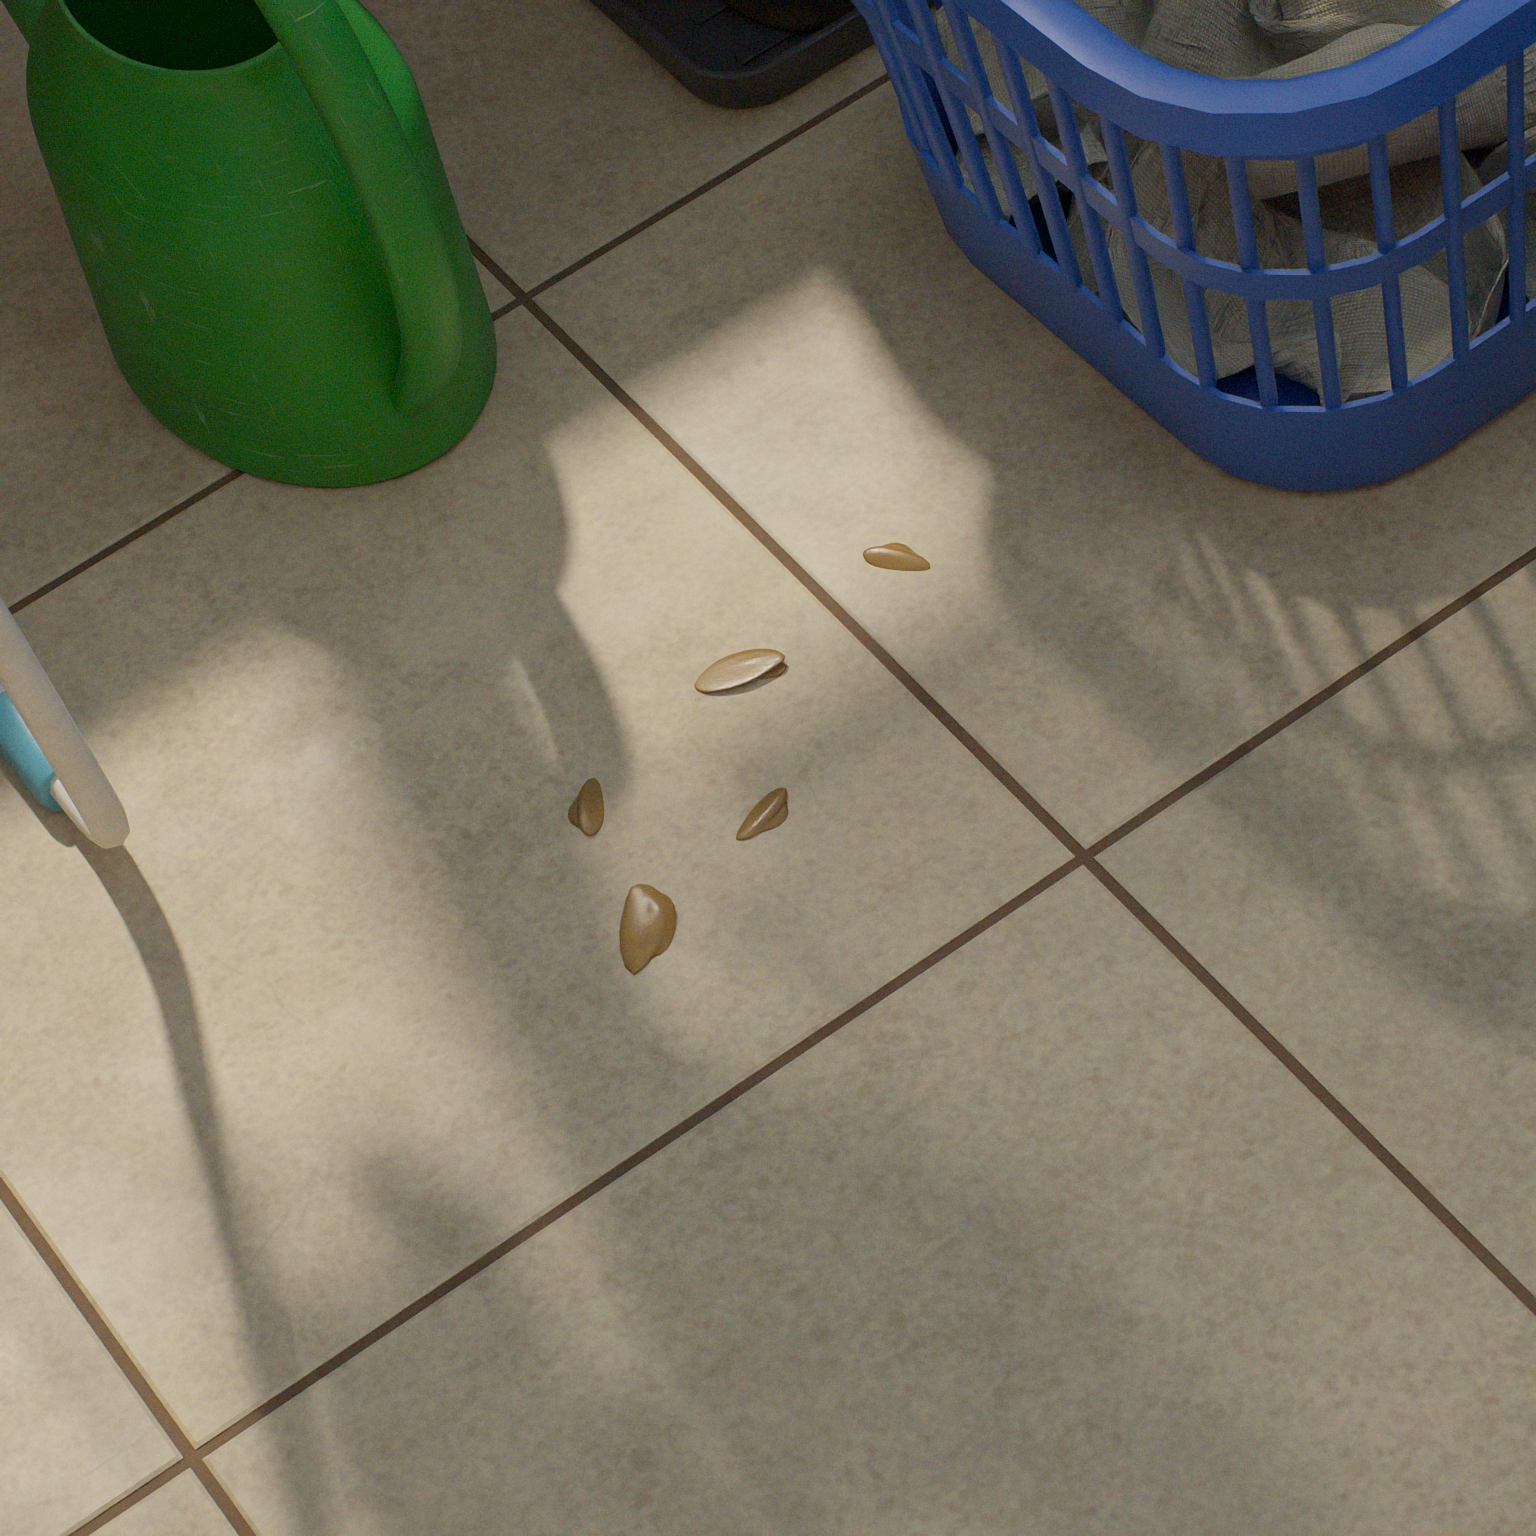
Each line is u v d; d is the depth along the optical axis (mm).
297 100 1704
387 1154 1611
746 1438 1513
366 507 1816
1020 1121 1576
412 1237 1587
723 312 1853
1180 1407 1493
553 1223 1581
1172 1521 1467
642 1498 1505
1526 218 1797
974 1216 1554
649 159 1919
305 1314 1574
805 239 1872
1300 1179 1542
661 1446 1516
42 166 1980
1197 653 1697
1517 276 1666
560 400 1837
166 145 1713
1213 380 1692
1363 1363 1492
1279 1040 1580
